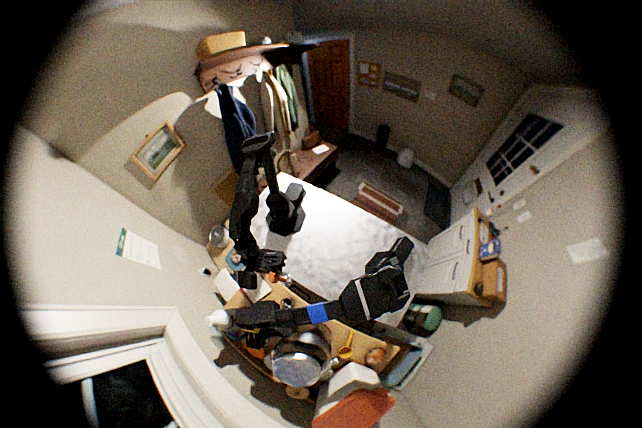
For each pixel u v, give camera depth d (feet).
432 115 3.510
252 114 2.630
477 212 1.691
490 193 1.756
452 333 1.010
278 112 3.034
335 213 2.355
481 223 1.513
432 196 5.316
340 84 5.357
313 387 0.694
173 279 1.188
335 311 0.672
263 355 0.987
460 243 2.048
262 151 1.239
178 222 2.392
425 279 2.962
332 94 6.276
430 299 2.501
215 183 3.093
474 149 2.681
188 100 1.195
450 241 2.635
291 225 2.285
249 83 2.054
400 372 0.999
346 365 0.887
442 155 4.606
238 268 3.205
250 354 1.003
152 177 1.284
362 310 0.630
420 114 3.988
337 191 5.907
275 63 1.979
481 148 2.294
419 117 4.164
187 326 0.712
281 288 1.697
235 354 0.872
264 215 2.456
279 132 3.631
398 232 2.065
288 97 2.984
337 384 0.578
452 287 1.535
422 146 5.312
